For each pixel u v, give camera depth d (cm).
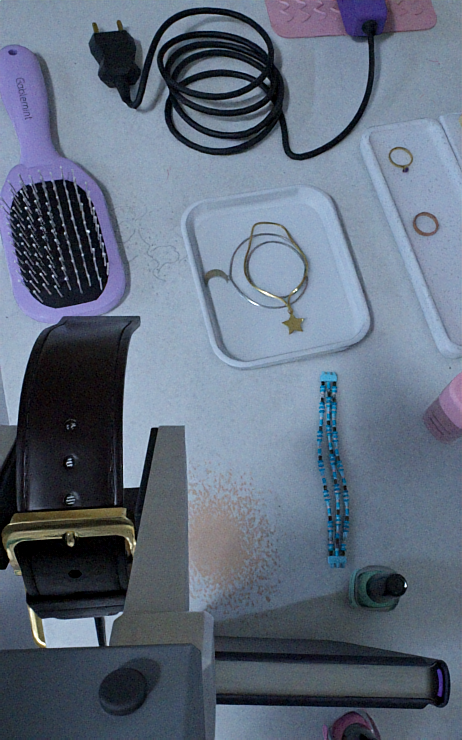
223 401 45.5
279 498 44.0
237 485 43.9
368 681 22.7
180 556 13.0
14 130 49.6
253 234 49.4
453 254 50.5
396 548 44.1
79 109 51.0
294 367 47.0
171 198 49.8
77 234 45.0
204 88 53.3
